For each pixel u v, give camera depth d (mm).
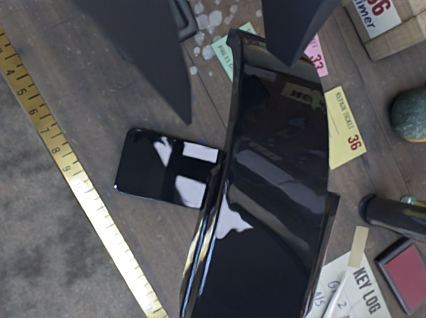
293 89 78
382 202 347
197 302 63
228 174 64
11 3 293
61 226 1179
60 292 1190
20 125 1135
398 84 373
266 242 64
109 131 315
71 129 309
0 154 1128
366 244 377
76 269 1197
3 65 294
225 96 335
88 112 311
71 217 1184
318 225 67
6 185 1136
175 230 333
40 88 301
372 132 370
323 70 352
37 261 1169
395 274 371
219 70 333
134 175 312
